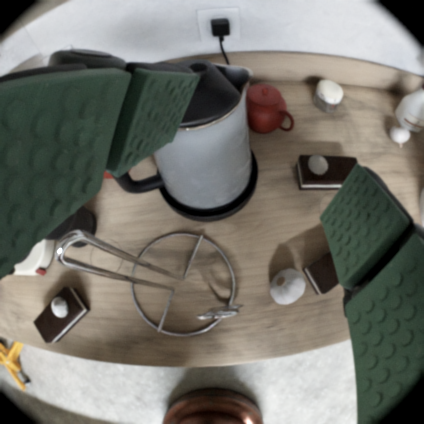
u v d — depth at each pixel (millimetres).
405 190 406
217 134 256
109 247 148
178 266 406
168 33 399
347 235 59
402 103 424
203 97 238
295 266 387
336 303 356
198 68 230
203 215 410
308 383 1006
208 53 462
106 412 1018
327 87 436
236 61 470
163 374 1107
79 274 416
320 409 926
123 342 368
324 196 421
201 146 265
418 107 378
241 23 385
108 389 1080
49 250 415
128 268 412
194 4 335
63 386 1082
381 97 498
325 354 1054
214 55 456
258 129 448
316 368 1033
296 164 438
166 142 71
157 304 387
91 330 378
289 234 406
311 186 412
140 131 50
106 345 367
